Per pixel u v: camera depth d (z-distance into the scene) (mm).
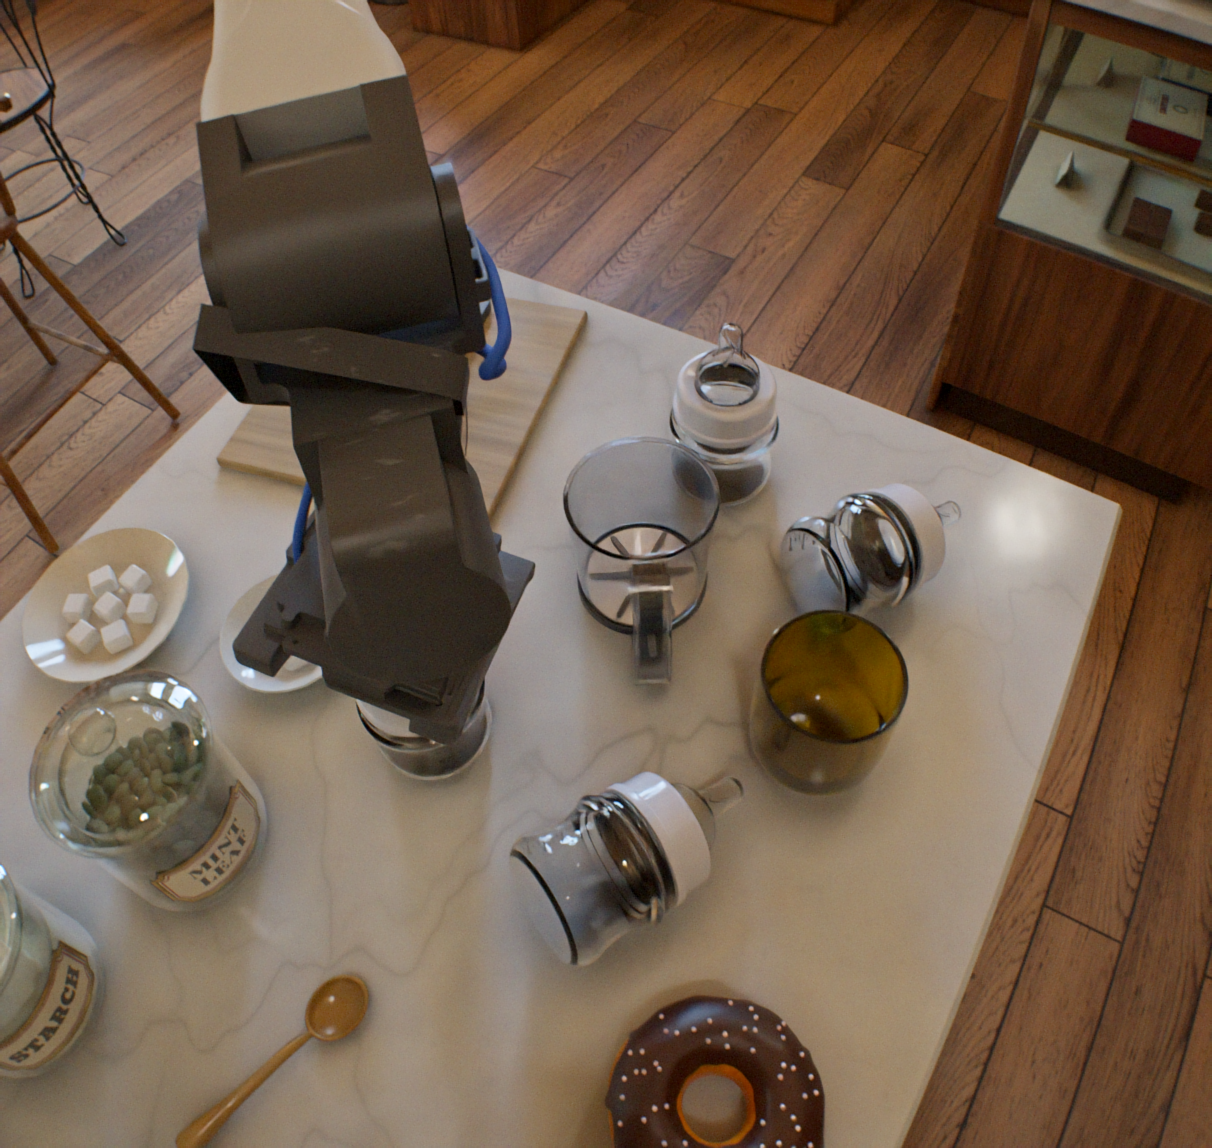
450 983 484
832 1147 426
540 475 683
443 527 266
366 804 545
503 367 305
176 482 701
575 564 636
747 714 566
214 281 271
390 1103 450
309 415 290
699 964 483
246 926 505
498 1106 447
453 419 292
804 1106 405
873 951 481
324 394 295
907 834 516
